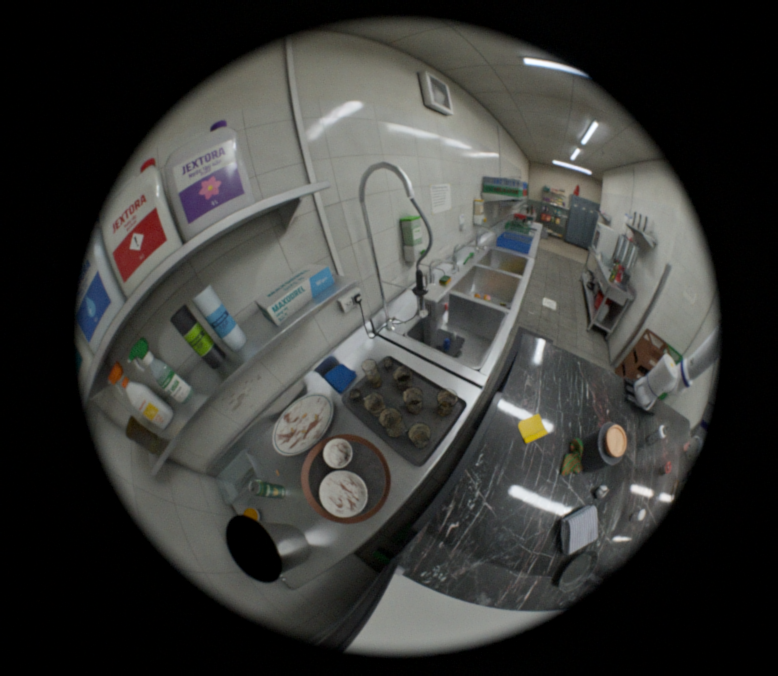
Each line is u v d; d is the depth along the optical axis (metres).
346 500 0.491
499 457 0.563
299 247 0.600
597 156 0.931
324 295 0.548
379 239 0.884
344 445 0.639
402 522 0.950
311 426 0.728
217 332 0.364
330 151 0.476
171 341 0.320
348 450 0.628
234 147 0.160
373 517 0.456
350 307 0.879
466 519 0.425
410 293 1.241
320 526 0.424
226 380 0.352
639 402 0.416
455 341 1.258
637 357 0.927
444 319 1.454
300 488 0.533
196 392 0.329
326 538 0.389
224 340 0.387
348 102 0.362
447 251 1.476
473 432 1.385
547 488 0.416
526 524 0.344
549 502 0.372
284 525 0.373
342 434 0.678
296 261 0.615
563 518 0.297
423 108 0.591
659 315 0.656
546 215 4.401
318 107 0.313
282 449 0.637
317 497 0.506
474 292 1.747
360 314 0.998
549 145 1.571
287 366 0.751
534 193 4.384
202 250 0.332
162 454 0.172
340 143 0.480
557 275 2.940
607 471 0.333
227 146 0.145
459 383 0.799
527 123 1.034
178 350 0.348
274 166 0.373
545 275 2.964
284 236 0.536
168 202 0.121
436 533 0.405
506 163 1.953
